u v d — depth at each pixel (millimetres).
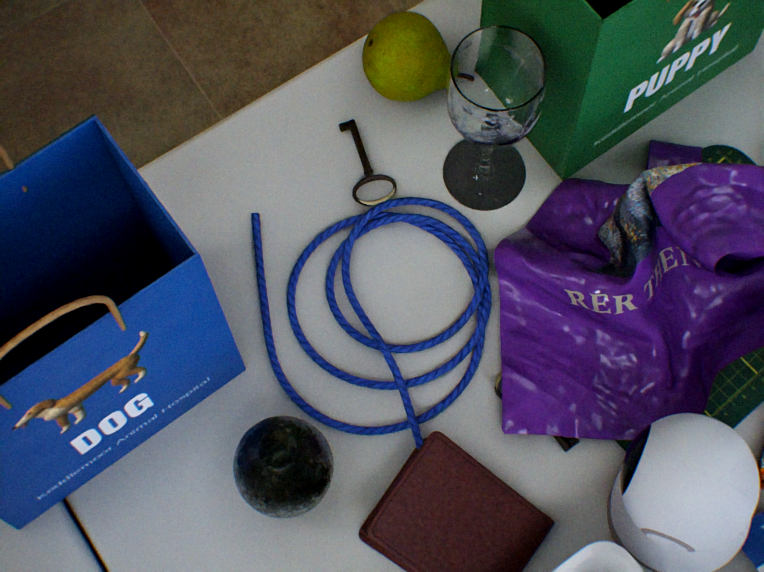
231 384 1018
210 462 998
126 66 1950
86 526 983
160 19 1977
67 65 1951
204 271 821
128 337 827
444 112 1097
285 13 1980
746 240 921
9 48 1961
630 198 965
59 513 985
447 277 1047
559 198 1064
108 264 1001
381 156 1083
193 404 1007
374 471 995
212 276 1048
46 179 849
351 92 1103
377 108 1098
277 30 1970
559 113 998
